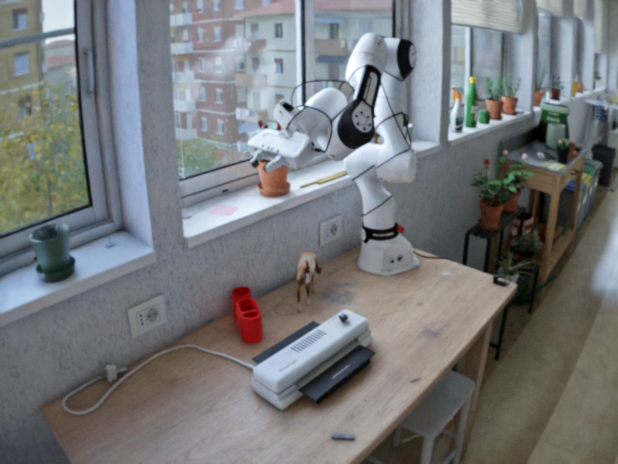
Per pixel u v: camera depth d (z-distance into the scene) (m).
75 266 1.120
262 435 0.999
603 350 2.358
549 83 4.035
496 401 2.113
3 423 0.951
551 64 4.253
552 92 4.006
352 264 1.734
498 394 2.156
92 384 1.123
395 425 1.040
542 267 2.830
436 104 2.192
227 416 1.051
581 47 5.228
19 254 1.106
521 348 2.472
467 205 2.650
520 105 3.298
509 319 2.743
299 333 1.300
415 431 1.402
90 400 1.067
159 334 1.286
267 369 1.092
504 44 3.183
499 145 2.869
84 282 1.065
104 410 1.040
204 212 1.443
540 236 3.135
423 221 2.278
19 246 1.116
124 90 1.136
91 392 1.094
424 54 2.161
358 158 1.587
